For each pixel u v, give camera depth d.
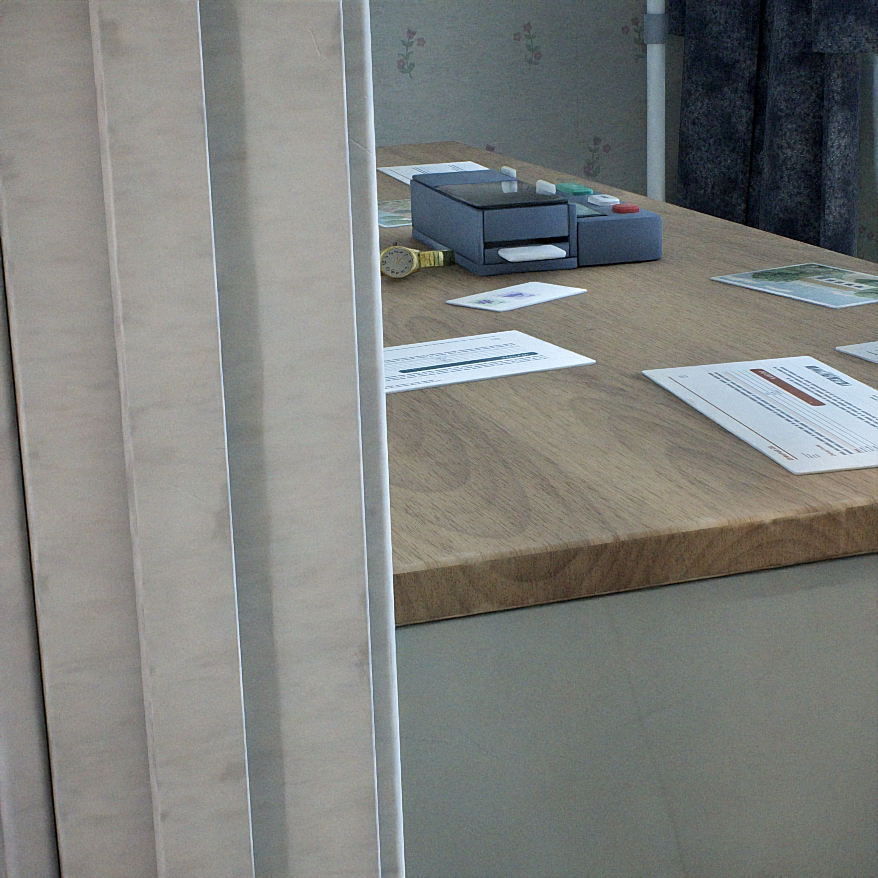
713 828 0.850
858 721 0.862
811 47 2.587
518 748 0.808
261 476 0.573
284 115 0.549
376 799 0.613
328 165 0.557
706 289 1.284
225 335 0.559
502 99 2.900
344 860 0.614
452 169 1.902
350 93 0.560
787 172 2.647
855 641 0.851
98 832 0.584
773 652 0.838
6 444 0.552
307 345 0.568
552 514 0.823
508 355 1.109
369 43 0.560
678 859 0.848
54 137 0.529
